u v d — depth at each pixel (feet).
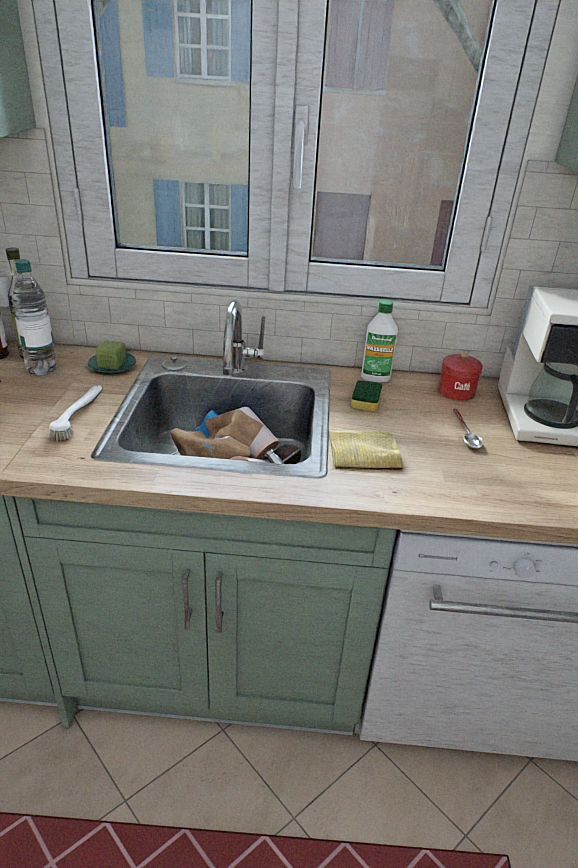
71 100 4.647
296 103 4.548
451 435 4.717
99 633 5.000
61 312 5.535
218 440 4.631
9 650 5.207
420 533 4.117
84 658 5.191
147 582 4.638
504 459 4.477
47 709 5.882
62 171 4.928
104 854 4.864
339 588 4.524
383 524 3.962
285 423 5.496
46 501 4.274
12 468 4.097
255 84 4.501
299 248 5.122
